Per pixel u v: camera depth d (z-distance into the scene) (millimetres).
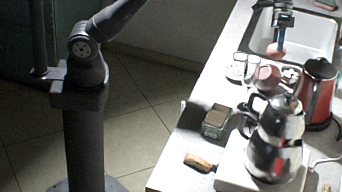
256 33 2570
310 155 1918
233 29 2493
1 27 3191
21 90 3478
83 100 2183
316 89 1868
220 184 1727
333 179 1837
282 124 1596
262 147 1662
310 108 1891
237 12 2607
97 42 2091
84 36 2075
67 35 3270
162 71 3717
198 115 2041
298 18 2671
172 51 3705
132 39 3750
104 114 3360
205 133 1951
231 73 2237
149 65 3758
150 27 3647
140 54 3792
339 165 1888
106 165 3047
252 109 1712
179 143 1925
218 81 2200
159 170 1824
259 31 2659
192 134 1963
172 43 3667
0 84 3509
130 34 3731
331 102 1983
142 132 3264
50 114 3328
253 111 1711
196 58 3677
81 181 2514
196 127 1992
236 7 2642
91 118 2295
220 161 1792
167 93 3548
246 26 2520
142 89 3562
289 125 1596
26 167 2992
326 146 1957
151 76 3669
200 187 1779
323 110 1974
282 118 1595
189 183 1789
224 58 2320
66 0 3131
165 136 3251
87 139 2356
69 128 2332
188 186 1779
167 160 1860
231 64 2259
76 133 2332
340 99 2165
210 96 2127
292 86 2207
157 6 3536
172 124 3332
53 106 2209
